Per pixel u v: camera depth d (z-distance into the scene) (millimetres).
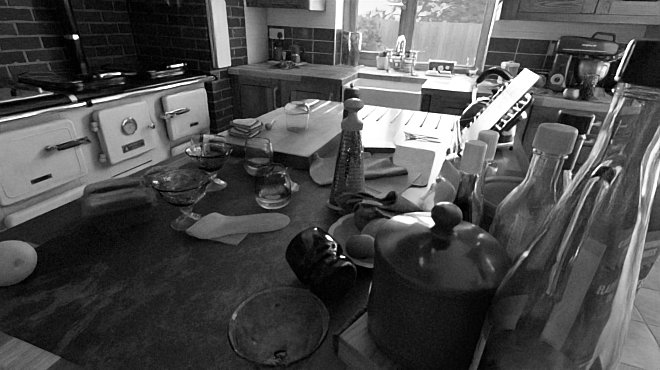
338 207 779
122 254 612
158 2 2501
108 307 503
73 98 1718
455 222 324
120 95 1844
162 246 637
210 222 696
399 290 321
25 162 1549
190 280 559
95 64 2458
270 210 770
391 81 2801
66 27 2147
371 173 934
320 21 3020
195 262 600
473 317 312
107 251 618
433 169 1026
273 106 2791
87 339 454
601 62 2168
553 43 2525
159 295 528
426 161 1071
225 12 2555
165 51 2647
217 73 2661
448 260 315
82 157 1785
